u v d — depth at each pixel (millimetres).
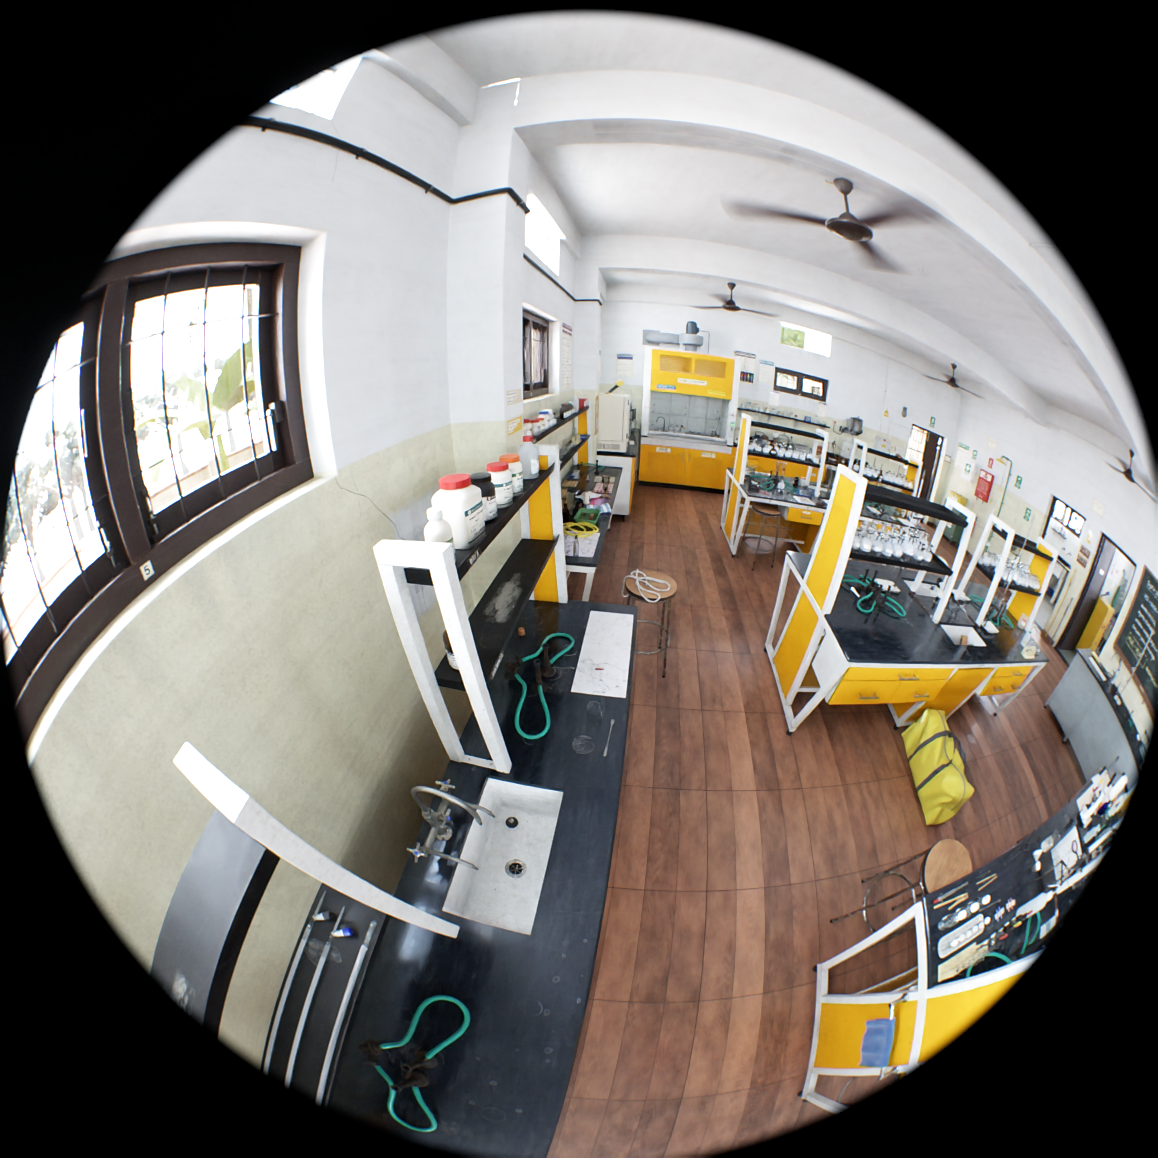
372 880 944
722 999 792
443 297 1101
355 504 946
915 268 1401
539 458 1522
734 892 1277
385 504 1095
